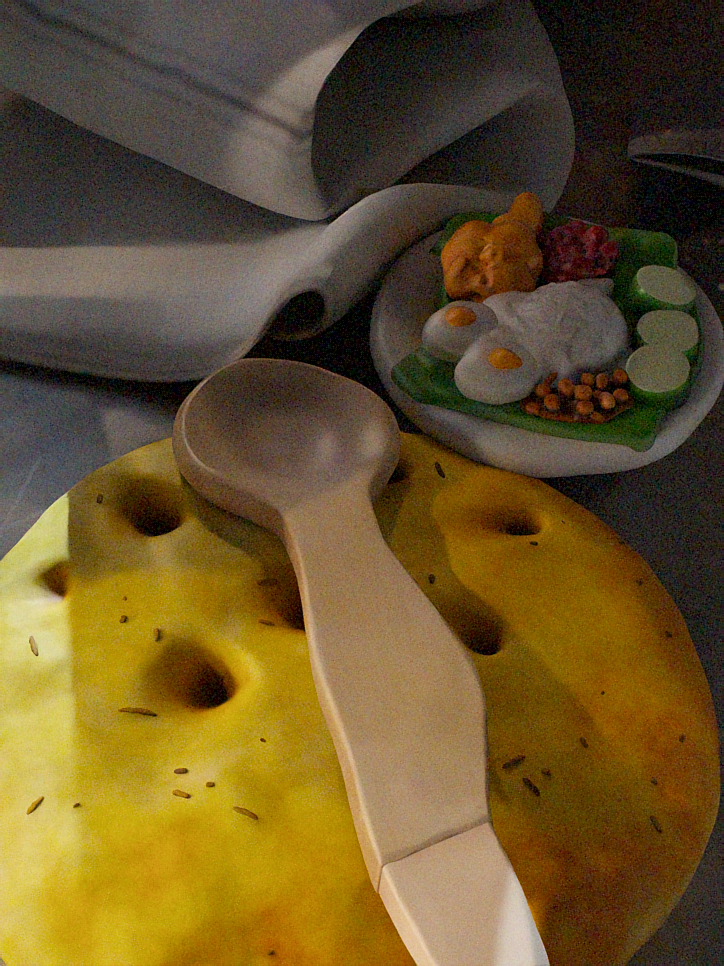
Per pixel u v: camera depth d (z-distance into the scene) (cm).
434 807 38.7
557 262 47.8
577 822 40.7
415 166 52.0
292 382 45.9
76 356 49.4
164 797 40.8
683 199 52.2
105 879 40.1
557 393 45.9
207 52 49.6
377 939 39.5
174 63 49.8
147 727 41.6
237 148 49.5
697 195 52.3
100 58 50.5
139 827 40.5
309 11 49.2
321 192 50.3
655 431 45.6
